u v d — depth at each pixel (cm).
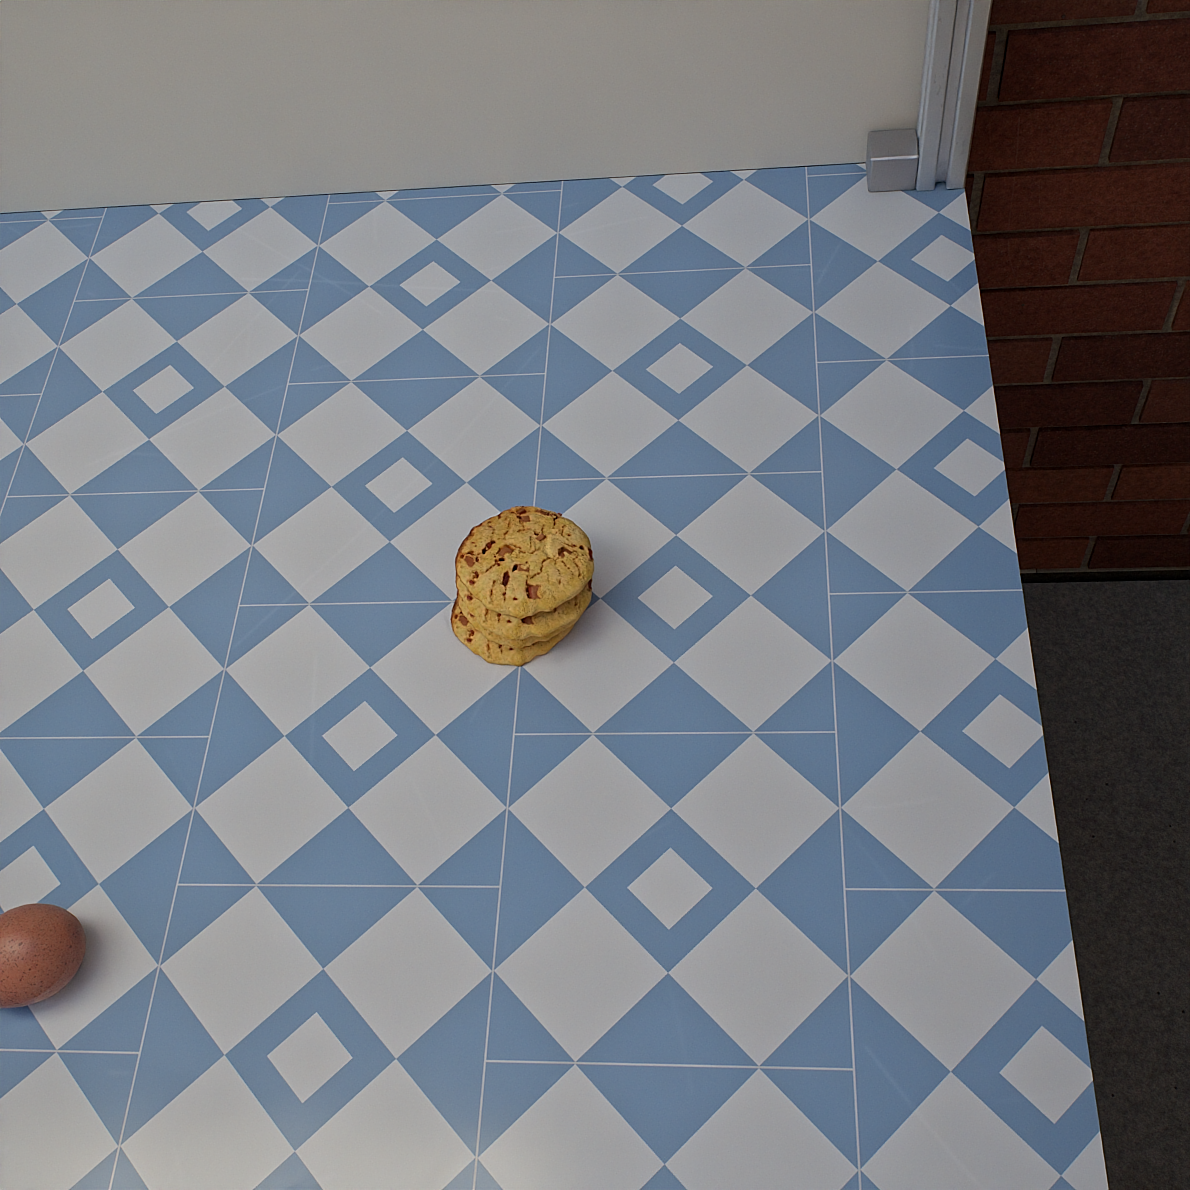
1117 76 114.4
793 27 105.9
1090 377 146.5
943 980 78.9
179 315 116.4
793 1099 76.4
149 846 89.5
